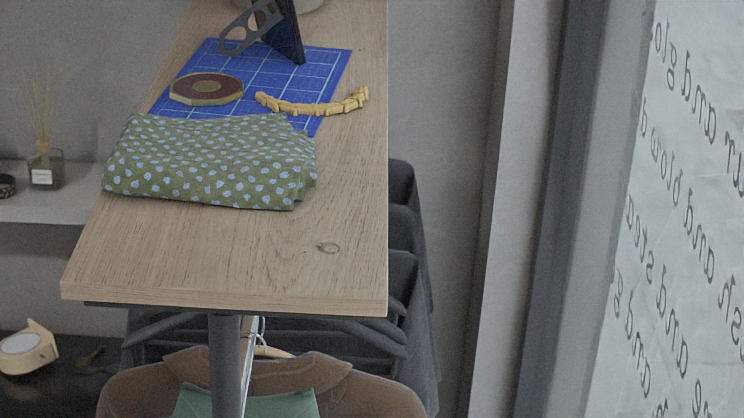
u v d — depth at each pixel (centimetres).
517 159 202.7
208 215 118.5
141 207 119.5
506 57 197.3
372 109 143.8
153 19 212.7
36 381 232.8
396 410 154.8
